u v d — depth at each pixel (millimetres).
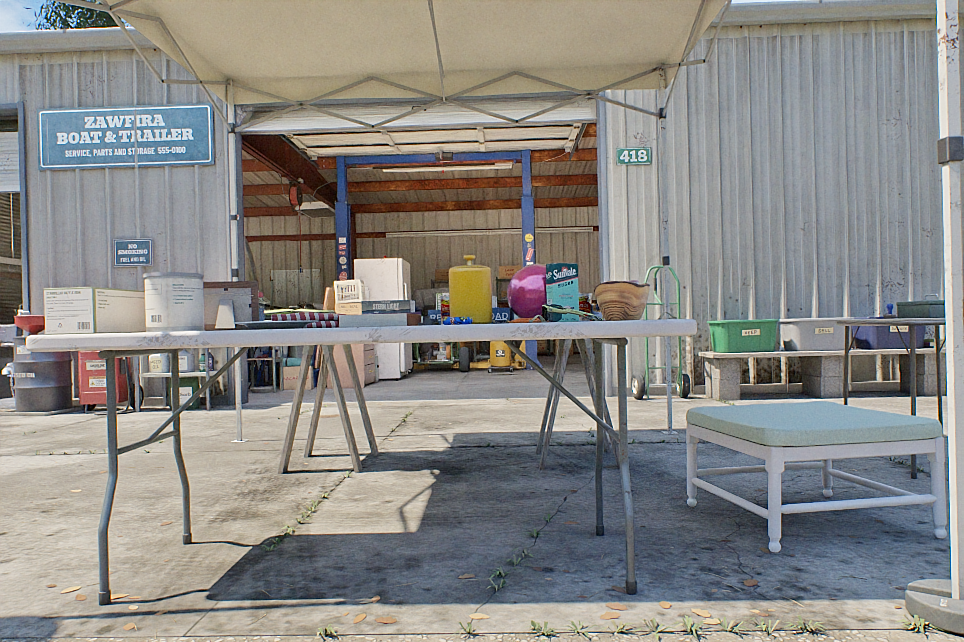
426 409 6145
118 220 6972
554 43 4310
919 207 6703
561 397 6866
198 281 1987
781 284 6734
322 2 4007
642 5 3850
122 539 2472
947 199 1652
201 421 5701
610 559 2138
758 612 1725
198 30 3916
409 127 7042
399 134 8940
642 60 4506
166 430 5223
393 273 9535
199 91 6939
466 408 6146
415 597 1875
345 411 3557
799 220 6747
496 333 1831
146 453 4240
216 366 6946
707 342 6782
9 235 12514
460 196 15980
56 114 6956
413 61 4480
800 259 6747
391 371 9542
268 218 16669
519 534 2415
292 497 3031
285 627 1706
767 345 6297
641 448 3996
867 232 6725
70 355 6733
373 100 6991
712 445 4036
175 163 6917
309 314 2205
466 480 3280
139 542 2432
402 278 9541
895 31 6709
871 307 6727
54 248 6986
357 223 16591
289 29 4196
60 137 6955
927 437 2213
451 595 1883
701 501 2795
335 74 4580
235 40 4161
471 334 1832
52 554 2322
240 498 3037
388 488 3156
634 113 6792
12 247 12557
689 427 2686
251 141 9882
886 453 2201
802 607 1748
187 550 2329
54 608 1861
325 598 1884
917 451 2219
